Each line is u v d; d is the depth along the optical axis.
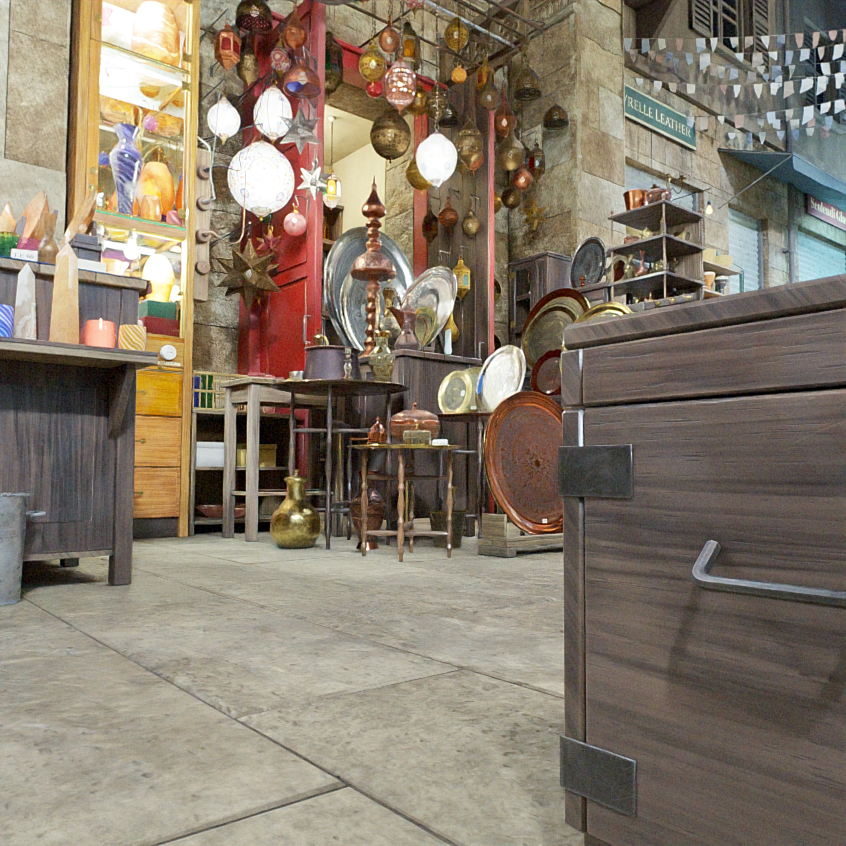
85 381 2.083
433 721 0.976
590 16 5.813
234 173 3.891
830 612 0.455
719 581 0.470
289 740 0.905
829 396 0.460
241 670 1.221
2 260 1.946
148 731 0.934
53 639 1.438
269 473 4.269
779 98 10.419
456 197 5.145
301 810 0.719
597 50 5.858
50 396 2.022
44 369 2.019
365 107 5.532
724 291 9.222
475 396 3.378
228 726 0.954
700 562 0.494
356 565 2.586
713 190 9.159
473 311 4.967
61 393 2.040
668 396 0.546
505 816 0.708
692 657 0.523
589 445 0.599
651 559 0.551
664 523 0.544
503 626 1.579
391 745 0.890
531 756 0.858
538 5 5.983
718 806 0.504
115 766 0.824
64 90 3.371
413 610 1.754
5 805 0.727
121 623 1.589
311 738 0.912
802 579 0.468
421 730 0.942
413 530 2.846
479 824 0.692
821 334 0.466
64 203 3.337
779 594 0.440
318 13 4.135
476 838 0.665
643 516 0.558
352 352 3.359
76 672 1.204
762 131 9.858
